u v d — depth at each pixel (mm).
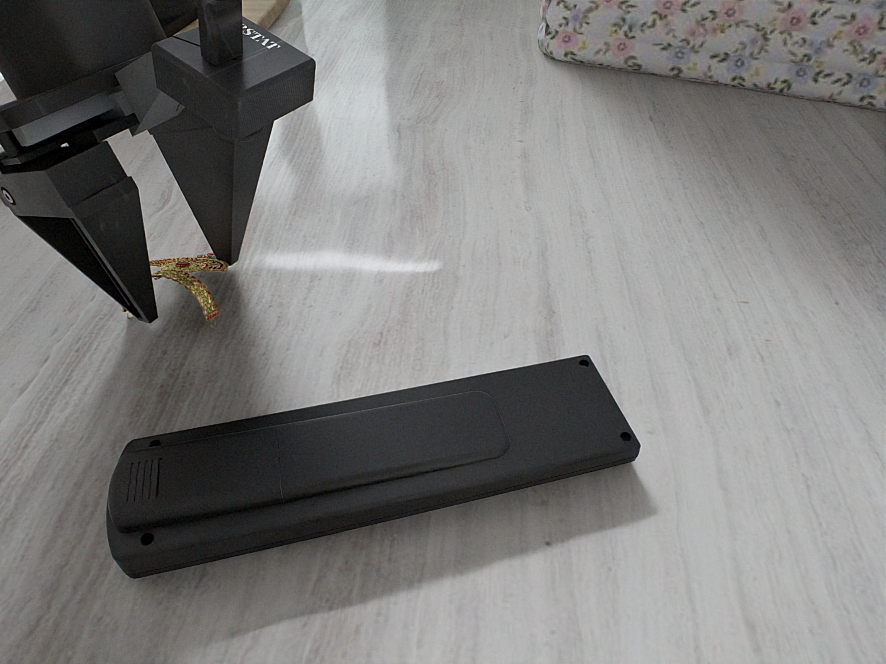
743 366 270
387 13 623
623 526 216
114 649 187
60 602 197
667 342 281
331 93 481
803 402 255
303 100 191
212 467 207
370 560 208
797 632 188
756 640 187
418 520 219
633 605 196
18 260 331
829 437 242
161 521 194
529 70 511
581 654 185
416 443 218
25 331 290
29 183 206
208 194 283
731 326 288
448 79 498
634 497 224
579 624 192
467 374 268
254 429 220
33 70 199
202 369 272
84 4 195
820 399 256
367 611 196
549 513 220
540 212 358
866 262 323
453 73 507
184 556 196
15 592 199
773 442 241
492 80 496
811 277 314
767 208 360
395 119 446
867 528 213
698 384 263
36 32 192
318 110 459
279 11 619
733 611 194
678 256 327
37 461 237
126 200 214
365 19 610
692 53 478
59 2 191
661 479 229
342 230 347
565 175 388
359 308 300
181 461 208
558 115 449
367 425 223
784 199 367
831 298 302
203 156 266
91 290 312
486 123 440
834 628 189
